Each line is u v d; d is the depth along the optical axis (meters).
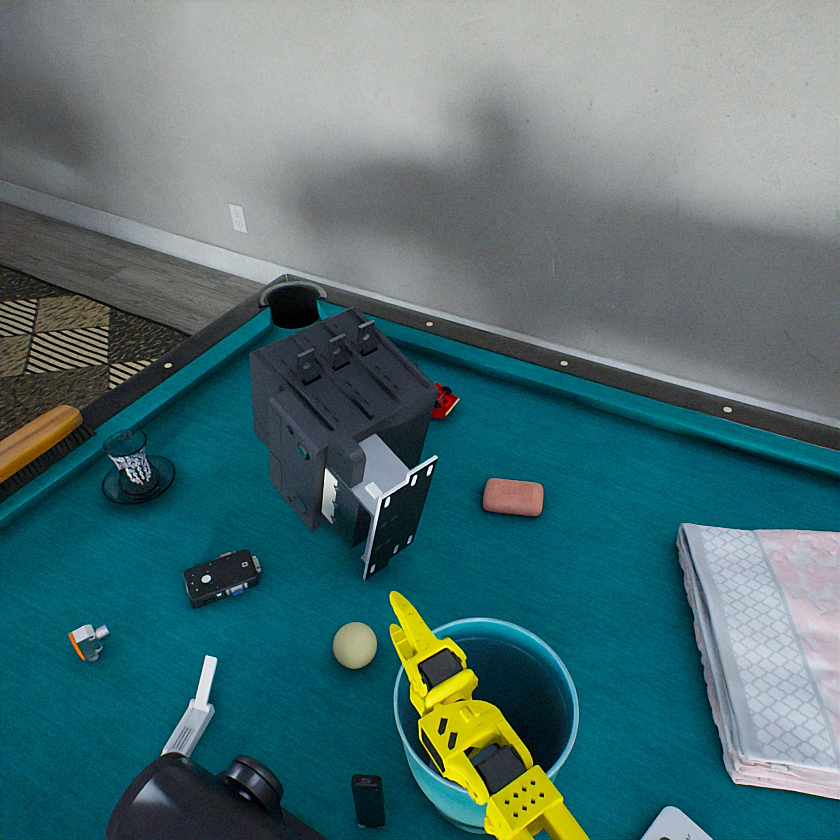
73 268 3.308
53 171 3.498
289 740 0.852
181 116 2.876
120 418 1.247
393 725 0.862
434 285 2.715
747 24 1.786
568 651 0.931
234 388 1.373
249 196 2.938
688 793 0.803
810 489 1.141
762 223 2.014
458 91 2.231
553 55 2.035
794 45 1.766
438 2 2.115
